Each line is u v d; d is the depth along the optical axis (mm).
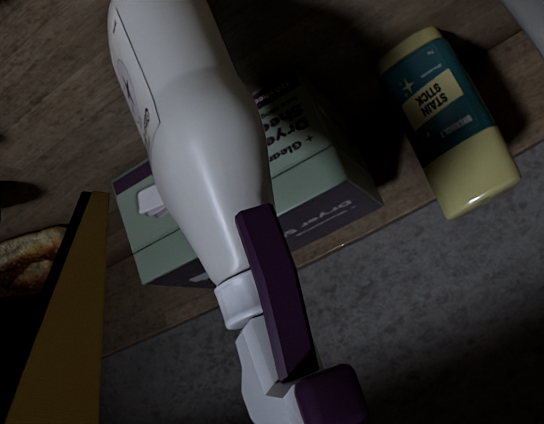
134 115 282
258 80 372
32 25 266
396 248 468
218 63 231
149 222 422
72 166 411
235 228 226
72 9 264
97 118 362
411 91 365
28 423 61
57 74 308
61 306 79
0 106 319
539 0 268
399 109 376
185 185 232
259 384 217
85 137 379
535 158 394
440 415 423
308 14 316
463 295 425
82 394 65
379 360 465
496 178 321
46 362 69
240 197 224
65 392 65
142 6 241
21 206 445
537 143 386
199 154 221
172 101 227
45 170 404
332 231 444
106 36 291
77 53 297
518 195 402
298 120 361
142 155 426
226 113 219
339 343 491
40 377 67
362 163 417
